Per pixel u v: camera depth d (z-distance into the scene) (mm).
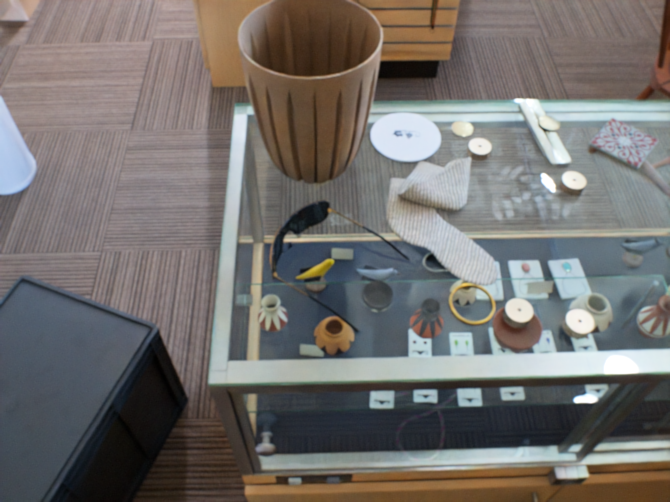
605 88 2648
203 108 2553
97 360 1407
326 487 1156
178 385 1710
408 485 1159
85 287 2029
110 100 2583
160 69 2706
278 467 1110
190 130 2475
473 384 832
